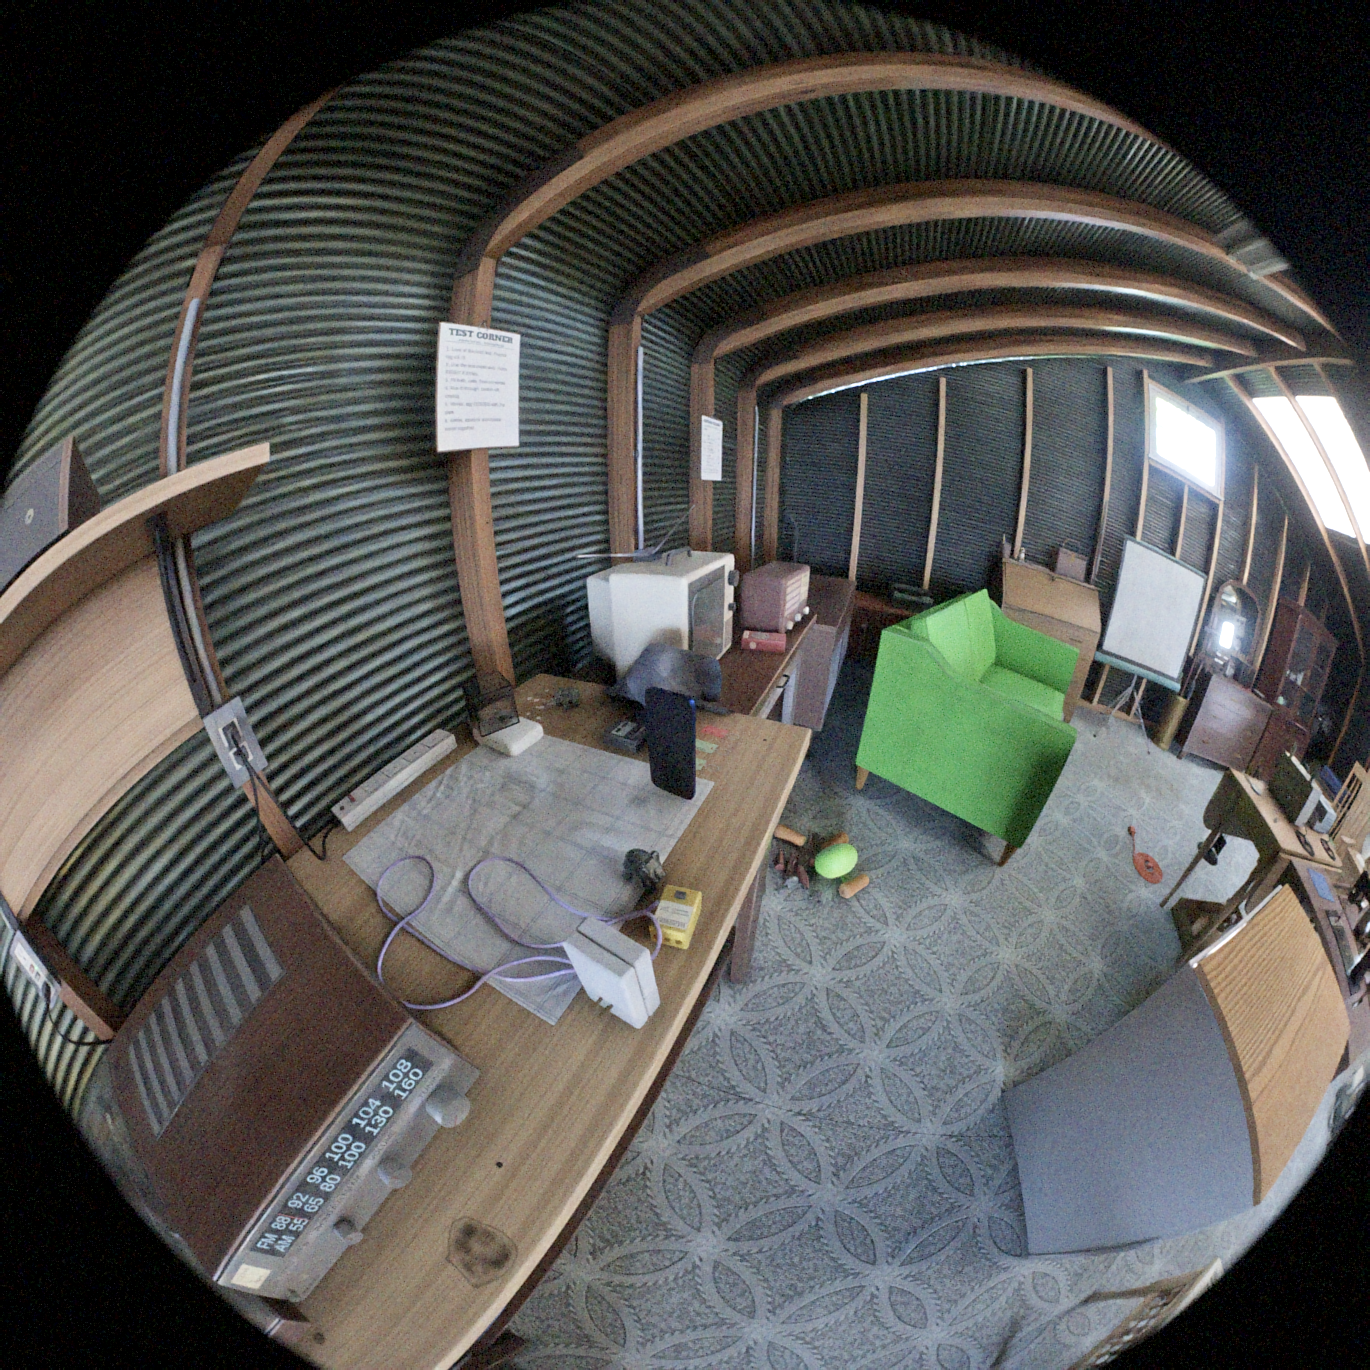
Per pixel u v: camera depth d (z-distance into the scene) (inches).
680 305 40.72
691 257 27.63
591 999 14.63
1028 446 82.75
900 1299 10.07
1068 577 91.91
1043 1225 11.02
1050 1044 32.82
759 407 87.33
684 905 17.47
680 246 26.66
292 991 7.45
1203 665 73.29
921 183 12.63
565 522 43.21
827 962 49.14
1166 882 48.79
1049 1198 13.29
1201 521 61.00
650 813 24.06
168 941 8.89
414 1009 12.71
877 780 80.88
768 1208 23.02
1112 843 60.59
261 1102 3.76
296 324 8.44
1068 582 89.99
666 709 22.52
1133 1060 14.73
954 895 56.50
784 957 50.12
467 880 19.08
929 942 50.12
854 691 112.96
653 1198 24.02
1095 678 108.23
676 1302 12.90
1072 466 80.70
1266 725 58.48
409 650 29.54
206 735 13.67
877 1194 22.76
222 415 7.72
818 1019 42.40
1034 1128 21.72
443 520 28.97
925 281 33.08
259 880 10.54
